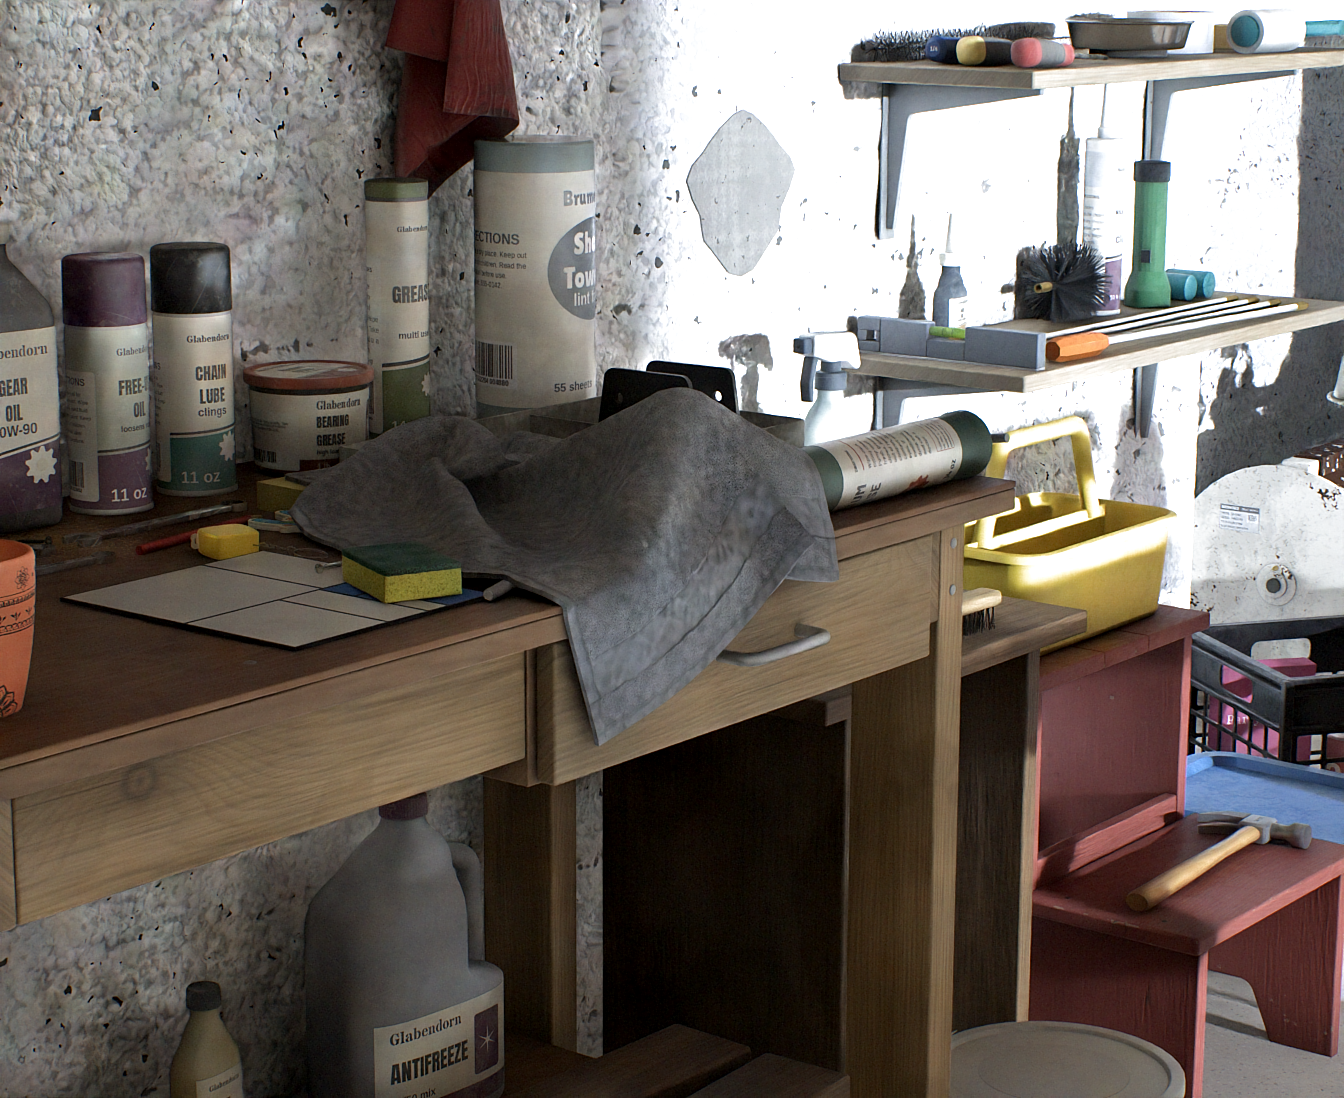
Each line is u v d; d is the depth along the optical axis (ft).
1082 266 11.219
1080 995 10.340
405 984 8.204
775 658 6.956
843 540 7.270
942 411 11.106
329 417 7.821
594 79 9.196
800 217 10.185
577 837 9.660
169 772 5.678
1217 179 18.621
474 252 8.562
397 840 8.270
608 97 9.263
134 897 8.082
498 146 8.383
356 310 8.492
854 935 8.225
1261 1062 10.967
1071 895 10.368
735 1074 8.072
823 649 7.316
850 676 7.431
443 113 8.442
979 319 11.220
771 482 7.099
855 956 8.235
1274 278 19.407
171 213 7.876
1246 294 12.227
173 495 7.621
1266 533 15.973
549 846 8.920
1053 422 10.801
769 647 7.127
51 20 7.461
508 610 6.367
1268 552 15.985
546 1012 9.044
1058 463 11.824
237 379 8.145
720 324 9.906
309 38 8.203
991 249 11.234
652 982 9.490
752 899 9.164
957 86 10.302
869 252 10.583
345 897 8.191
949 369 10.142
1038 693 9.728
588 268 8.531
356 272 8.467
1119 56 10.730
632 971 9.538
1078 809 11.548
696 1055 8.207
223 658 5.936
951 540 7.860
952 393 10.526
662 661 6.682
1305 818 11.738
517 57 8.900
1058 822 11.618
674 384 8.097
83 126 7.609
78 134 7.599
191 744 5.580
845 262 10.459
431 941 8.248
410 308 8.182
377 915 8.142
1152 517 11.132
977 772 9.847
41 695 5.643
